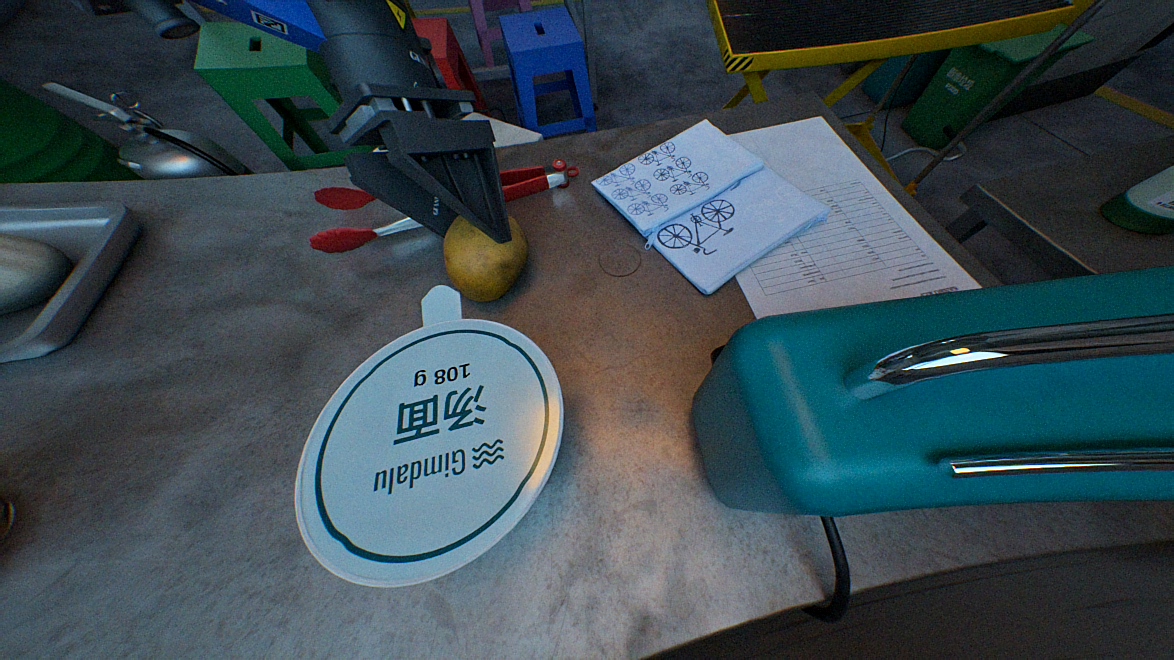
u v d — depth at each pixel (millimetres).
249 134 1721
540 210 404
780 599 232
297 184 423
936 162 1221
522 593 234
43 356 321
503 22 1344
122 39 2014
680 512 255
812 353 149
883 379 127
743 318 332
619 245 377
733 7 982
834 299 340
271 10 219
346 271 362
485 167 278
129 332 331
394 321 334
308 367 312
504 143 614
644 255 370
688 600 232
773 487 144
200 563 250
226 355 319
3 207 368
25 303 332
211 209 401
